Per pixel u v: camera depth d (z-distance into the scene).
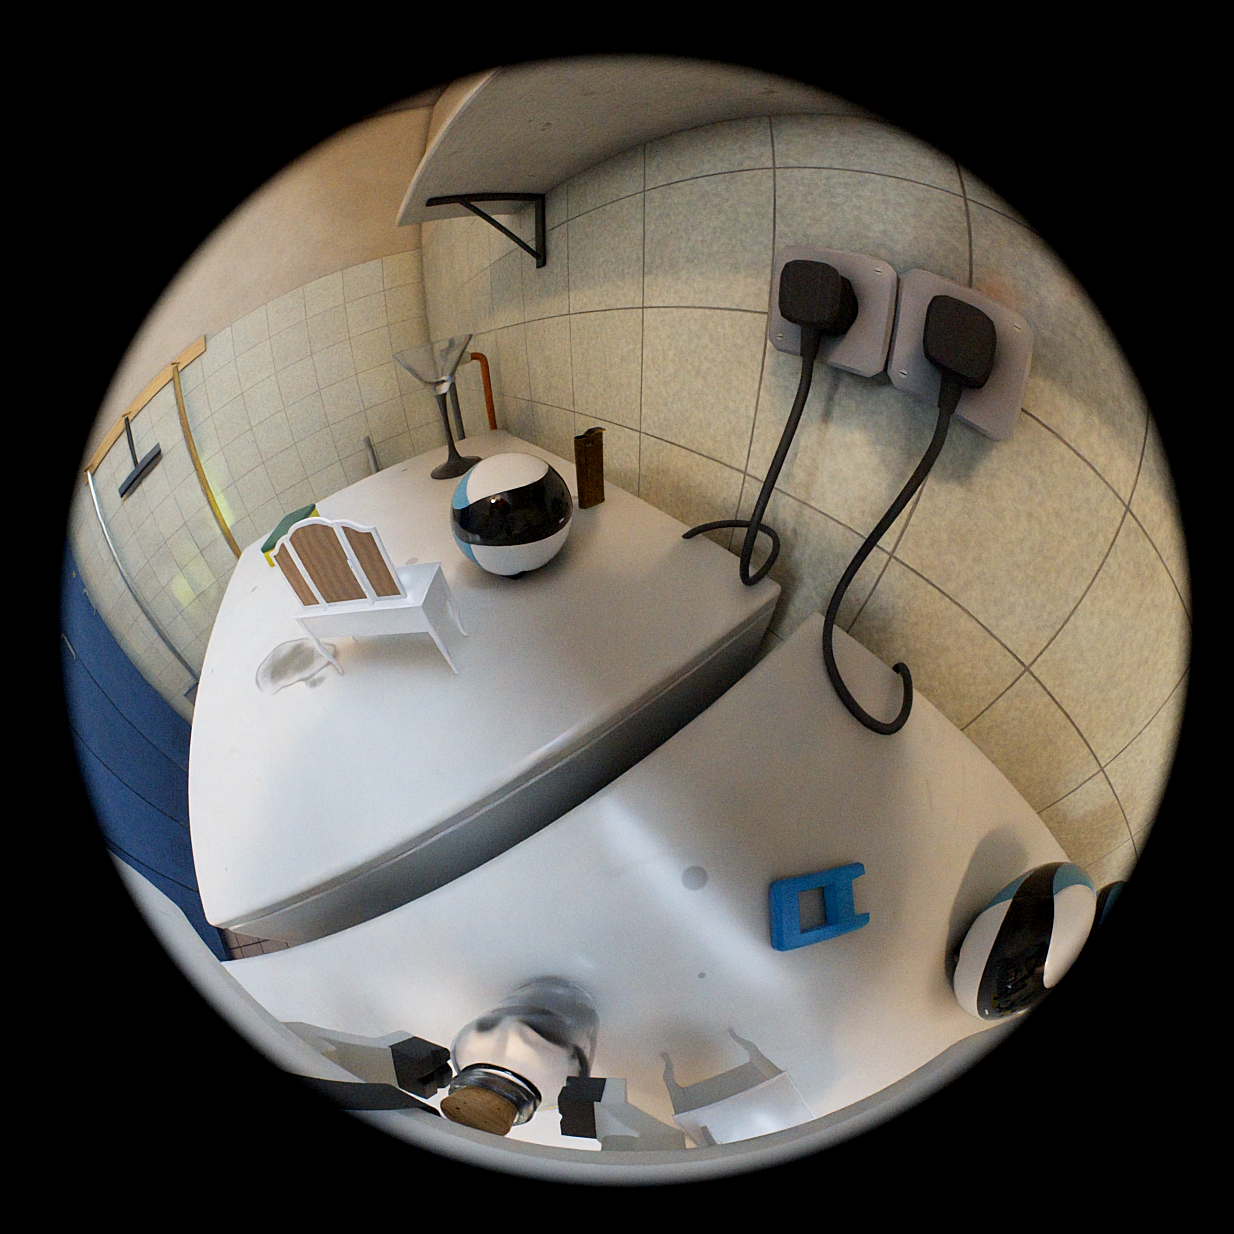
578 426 0.466
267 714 0.165
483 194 0.178
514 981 0.089
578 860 0.133
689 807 0.151
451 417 1.018
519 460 0.216
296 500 0.880
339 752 0.157
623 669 0.208
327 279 0.441
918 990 0.054
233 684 0.177
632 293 0.262
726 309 0.209
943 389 0.092
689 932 0.109
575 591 0.255
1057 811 0.096
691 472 0.347
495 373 0.594
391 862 0.136
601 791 0.159
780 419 0.237
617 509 0.339
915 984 0.058
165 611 0.517
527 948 0.102
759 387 0.234
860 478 0.208
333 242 0.336
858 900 0.107
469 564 0.280
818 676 0.202
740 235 0.149
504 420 0.666
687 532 0.302
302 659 0.203
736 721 0.183
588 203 0.201
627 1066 0.058
